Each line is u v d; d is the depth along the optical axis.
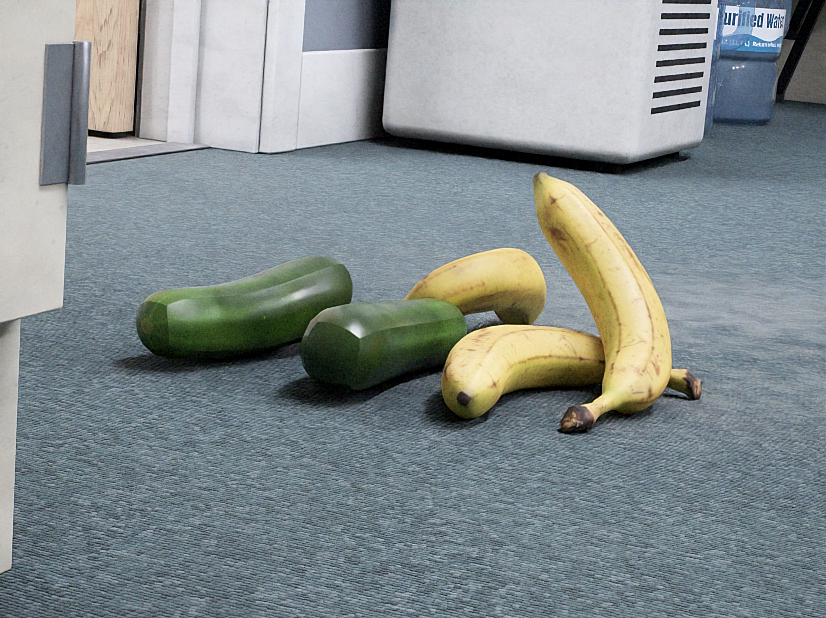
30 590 0.659
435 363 1.040
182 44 2.015
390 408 0.958
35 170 0.621
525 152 2.128
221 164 1.898
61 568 0.684
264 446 0.869
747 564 0.752
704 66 2.276
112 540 0.719
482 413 0.943
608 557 0.747
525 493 0.827
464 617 0.667
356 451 0.873
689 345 1.179
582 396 1.019
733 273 1.473
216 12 2.005
